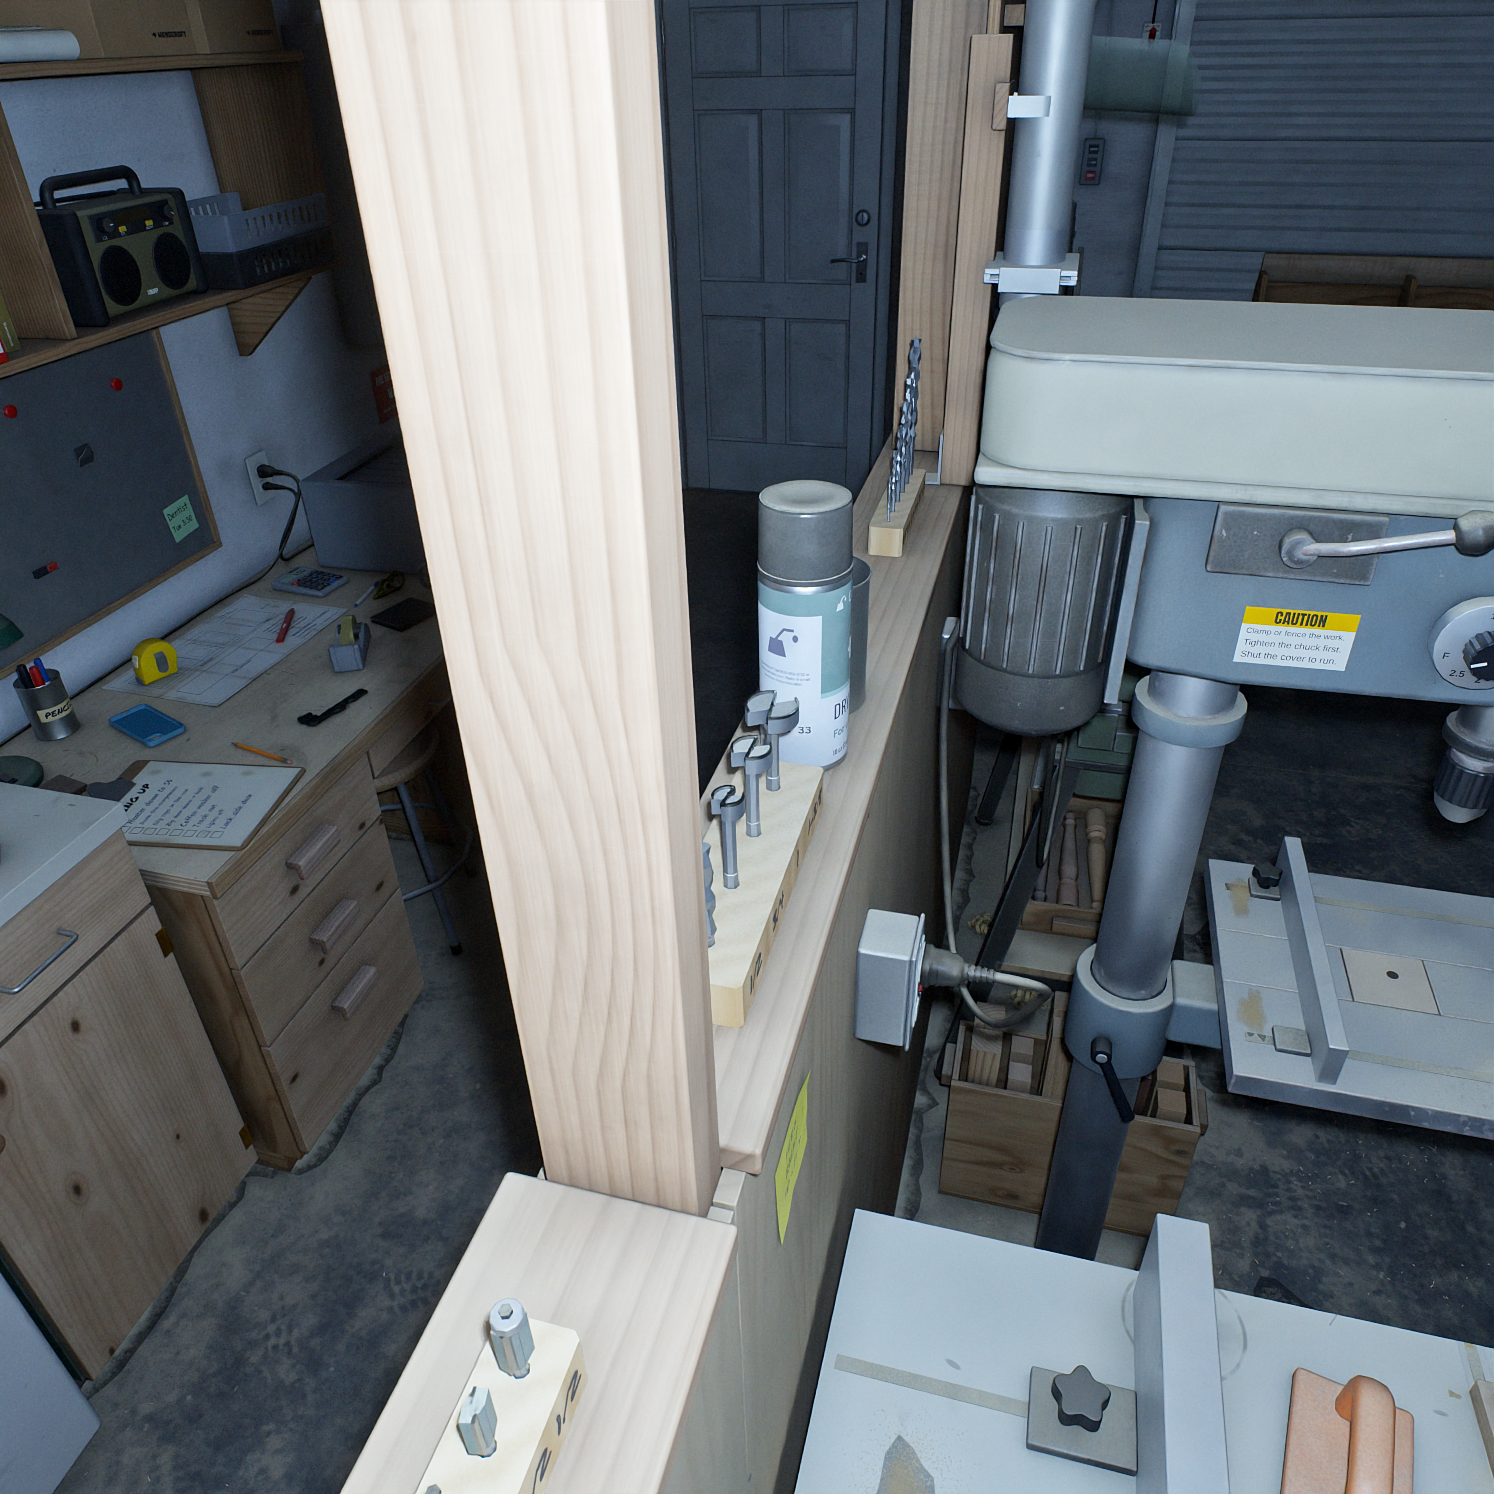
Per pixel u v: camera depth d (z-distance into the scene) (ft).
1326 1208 6.483
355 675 7.153
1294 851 4.037
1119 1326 2.977
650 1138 1.594
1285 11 11.936
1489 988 3.664
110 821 5.110
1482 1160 6.722
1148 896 3.639
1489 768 3.159
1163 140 12.704
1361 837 9.400
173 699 6.945
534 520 1.099
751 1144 1.763
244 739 6.529
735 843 2.089
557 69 0.874
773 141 14.055
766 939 2.080
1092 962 4.193
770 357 15.532
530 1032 1.537
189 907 5.613
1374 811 9.702
